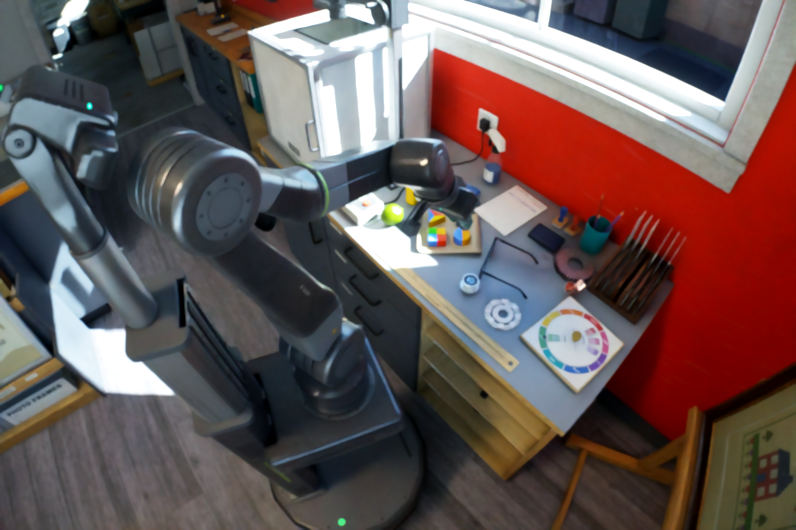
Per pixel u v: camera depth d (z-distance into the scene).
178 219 0.293
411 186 0.635
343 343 0.636
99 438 1.383
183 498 1.253
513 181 1.403
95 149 0.271
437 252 1.156
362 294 1.332
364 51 1.152
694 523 0.669
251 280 0.411
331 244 1.459
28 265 1.378
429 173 0.592
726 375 0.996
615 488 1.271
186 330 0.466
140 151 0.320
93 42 5.824
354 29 1.596
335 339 0.633
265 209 0.402
